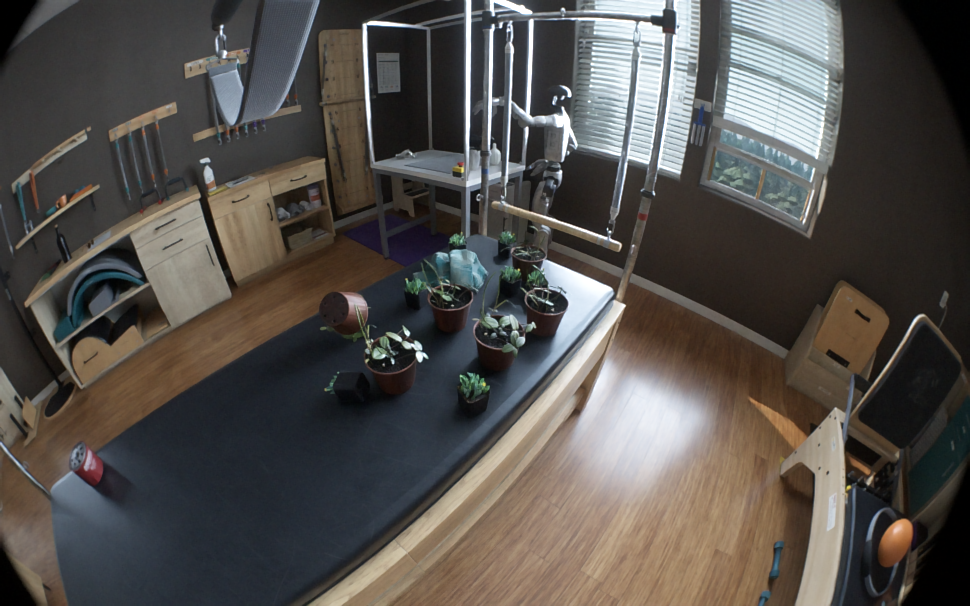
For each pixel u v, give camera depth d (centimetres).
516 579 82.4
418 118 303.0
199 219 164.3
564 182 233.7
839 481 46.8
